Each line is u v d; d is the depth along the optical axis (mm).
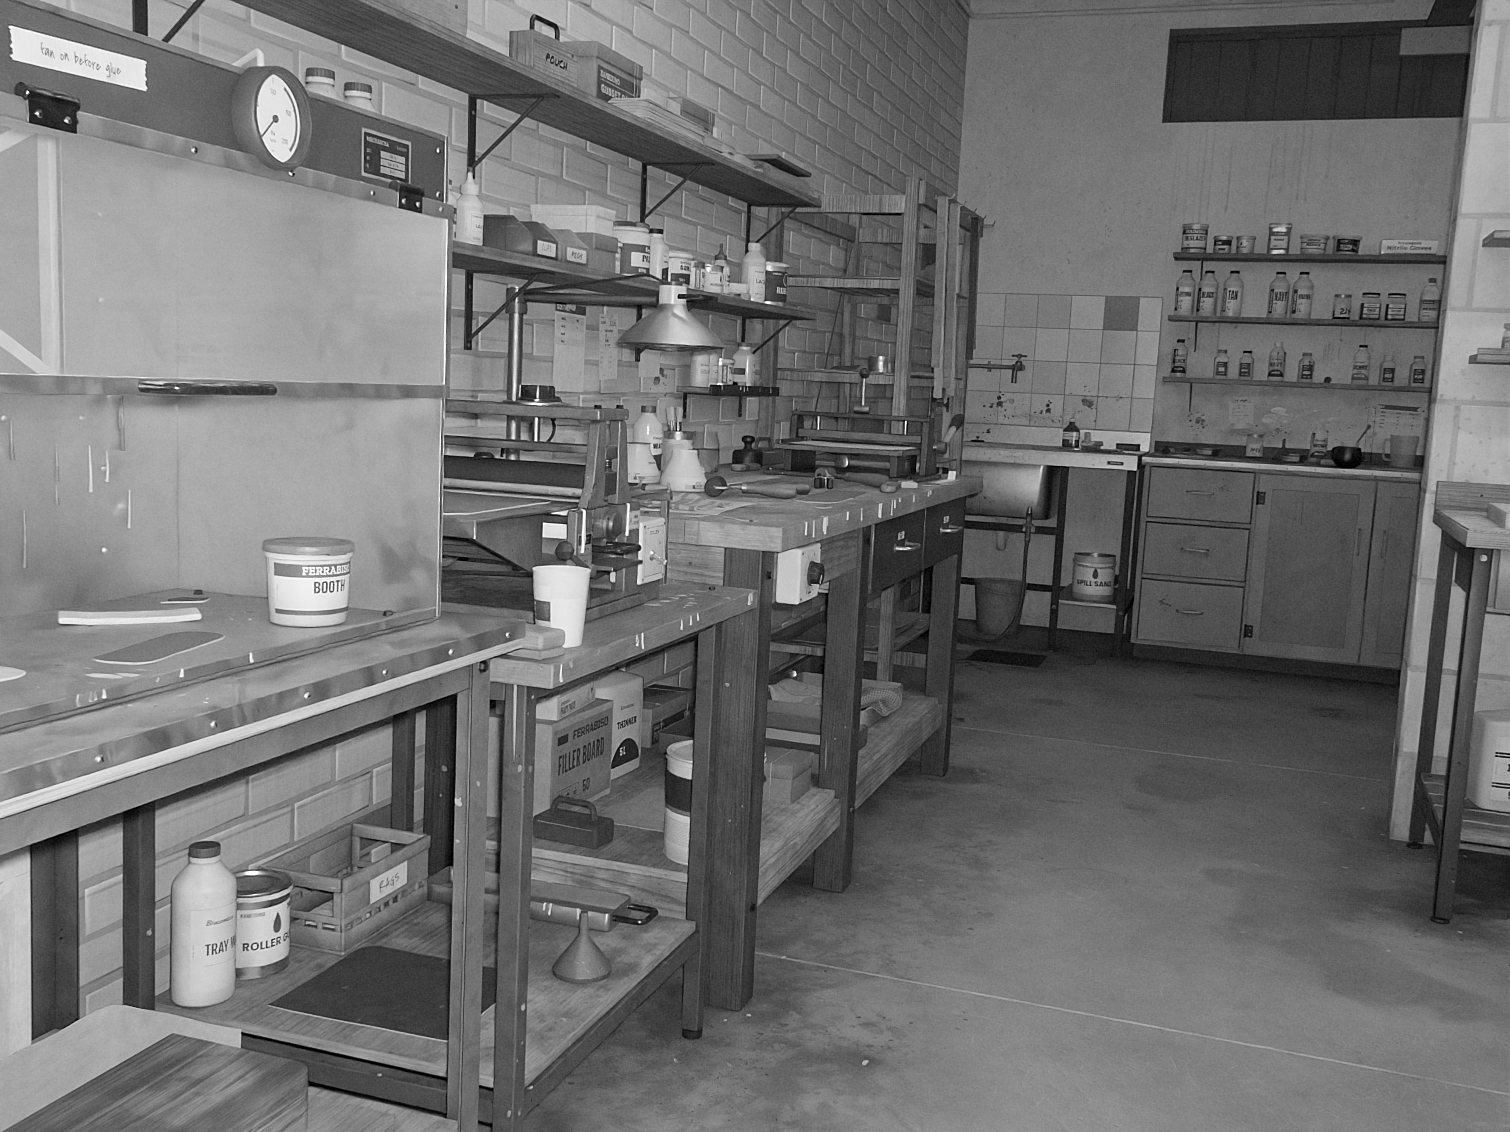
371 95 2240
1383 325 6151
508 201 2900
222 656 1284
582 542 1953
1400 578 5778
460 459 2088
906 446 3911
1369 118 6350
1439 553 3628
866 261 5440
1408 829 3757
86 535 1574
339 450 1622
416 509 1598
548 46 2737
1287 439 6480
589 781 2941
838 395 5248
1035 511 6306
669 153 3305
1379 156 6243
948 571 4085
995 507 6361
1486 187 3548
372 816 2628
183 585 1712
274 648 1340
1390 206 6249
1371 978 2848
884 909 3082
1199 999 2704
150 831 1976
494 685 1759
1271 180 6391
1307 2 6244
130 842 1965
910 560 3471
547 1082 1901
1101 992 2712
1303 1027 2608
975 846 3537
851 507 2865
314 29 2247
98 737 1060
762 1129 2158
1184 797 4066
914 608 6765
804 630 5097
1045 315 6758
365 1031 1961
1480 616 3084
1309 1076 2420
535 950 2257
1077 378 6741
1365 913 3211
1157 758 4491
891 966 2782
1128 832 3713
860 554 3069
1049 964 2831
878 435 3839
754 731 2487
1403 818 3758
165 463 1676
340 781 2528
